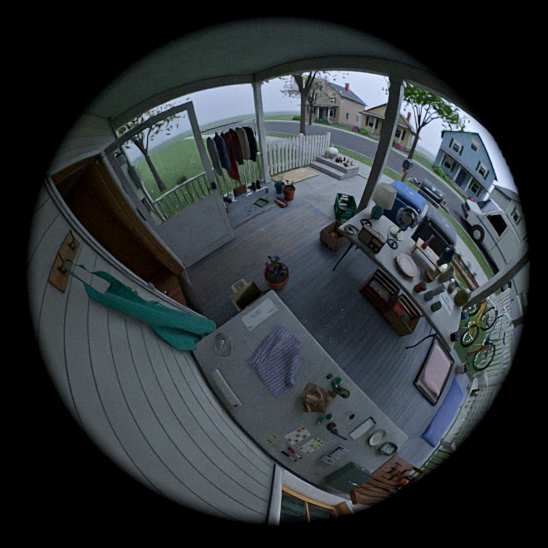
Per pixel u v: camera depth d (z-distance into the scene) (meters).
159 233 1.394
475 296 0.601
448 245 0.959
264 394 0.702
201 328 0.917
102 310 0.311
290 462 0.403
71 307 0.138
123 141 0.438
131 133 0.443
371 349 1.384
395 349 1.325
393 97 0.401
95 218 0.788
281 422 0.596
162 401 0.335
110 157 0.442
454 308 0.789
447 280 0.876
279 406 0.658
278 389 0.715
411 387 0.996
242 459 0.326
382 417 0.506
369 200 1.519
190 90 0.798
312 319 1.640
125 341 0.369
